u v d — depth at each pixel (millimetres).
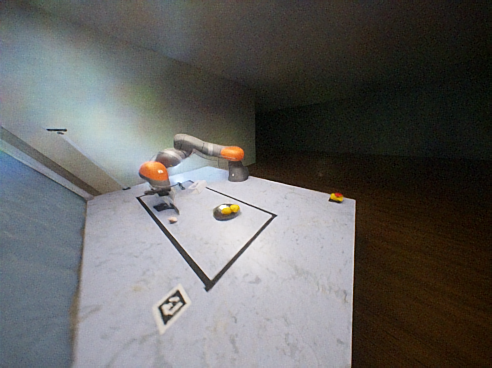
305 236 533
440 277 860
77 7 900
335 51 1573
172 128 1883
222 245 510
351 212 667
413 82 2906
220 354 259
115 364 253
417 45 1535
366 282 853
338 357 249
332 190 2127
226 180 1206
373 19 1127
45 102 1058
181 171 2310
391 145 4264
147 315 320
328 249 471
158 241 545
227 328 293
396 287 819
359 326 667
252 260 444
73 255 465
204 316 314
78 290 417
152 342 278
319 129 5239
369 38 1370
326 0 939
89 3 878
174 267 434
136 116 1524
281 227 588
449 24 1229
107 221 693
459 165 3025
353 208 699
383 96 3713
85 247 533
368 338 628
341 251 460
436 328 648
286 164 3875
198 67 1788
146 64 1400
